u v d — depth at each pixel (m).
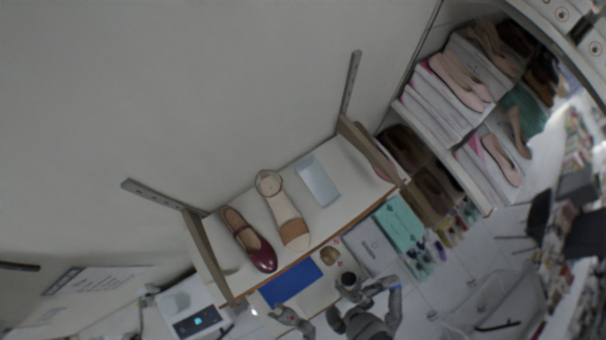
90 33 0.116
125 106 0.211
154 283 0.933
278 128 0.507
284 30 0.279
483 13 0.581
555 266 1.403
